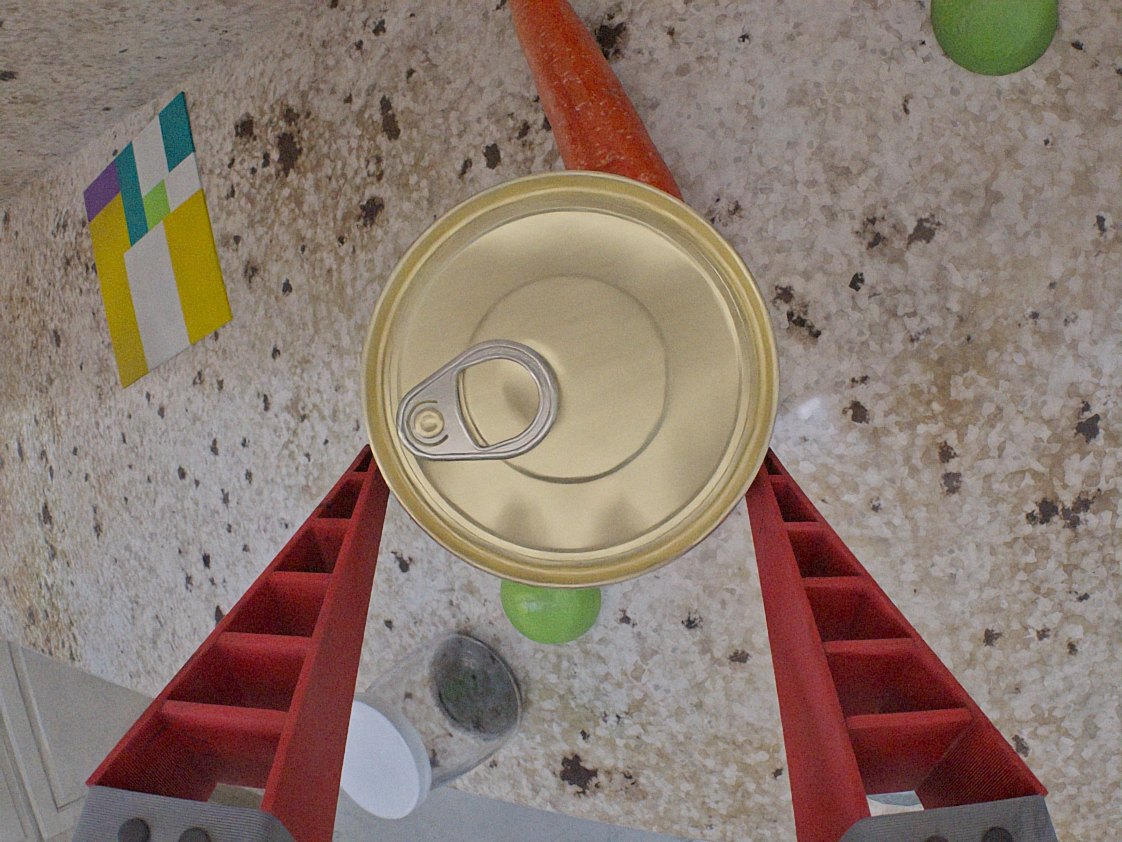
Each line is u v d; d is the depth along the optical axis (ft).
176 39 1.356
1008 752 0.304
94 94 1.512
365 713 1.084
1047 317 0.828
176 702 0.331
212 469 1.648
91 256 1.832
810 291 0.969
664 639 1.138
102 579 2.012
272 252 1.461
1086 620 0.838
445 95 1.212
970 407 0.887
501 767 1.335
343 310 1.380
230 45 1.437
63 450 2.038
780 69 0.947
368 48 1.281
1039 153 0.806
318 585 0.403
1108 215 0.776
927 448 0.919
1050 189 0.806
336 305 1.388
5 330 2.183
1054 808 0.870
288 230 1.431
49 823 4.968
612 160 0.943
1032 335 0.840
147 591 1.880
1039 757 0.878
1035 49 0.760
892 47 0.873
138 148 1.661
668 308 0.456
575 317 0.460
